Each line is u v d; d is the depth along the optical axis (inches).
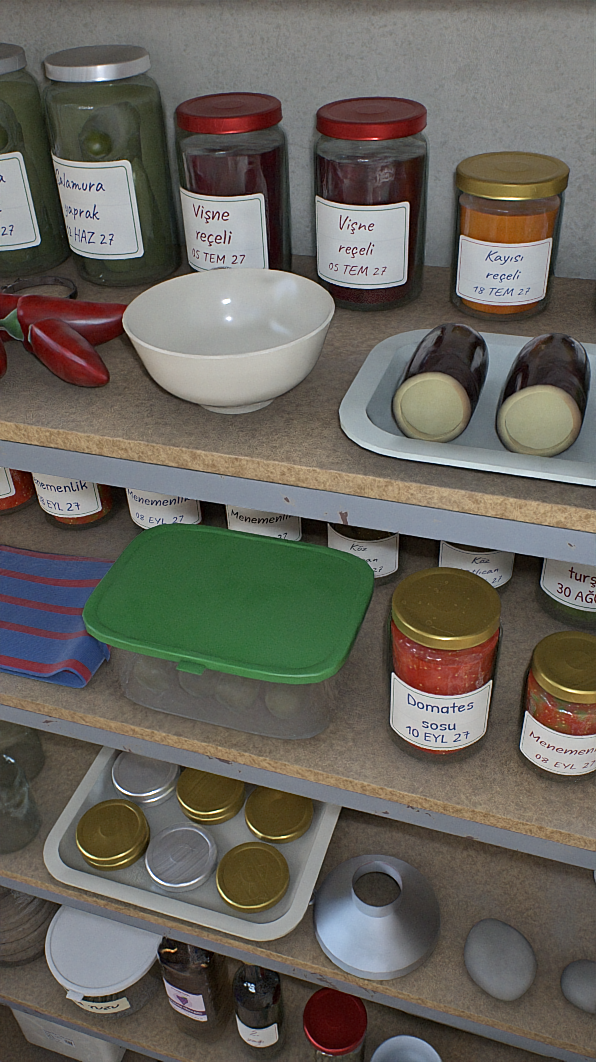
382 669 32.75
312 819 42.75
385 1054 47.30
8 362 27.09
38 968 52.69
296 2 28.86
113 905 40.05
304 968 37.90
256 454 22.58
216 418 24.04
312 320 24.79
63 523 40.47
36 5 31.51
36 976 52.32
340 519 22.72
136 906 39.85
